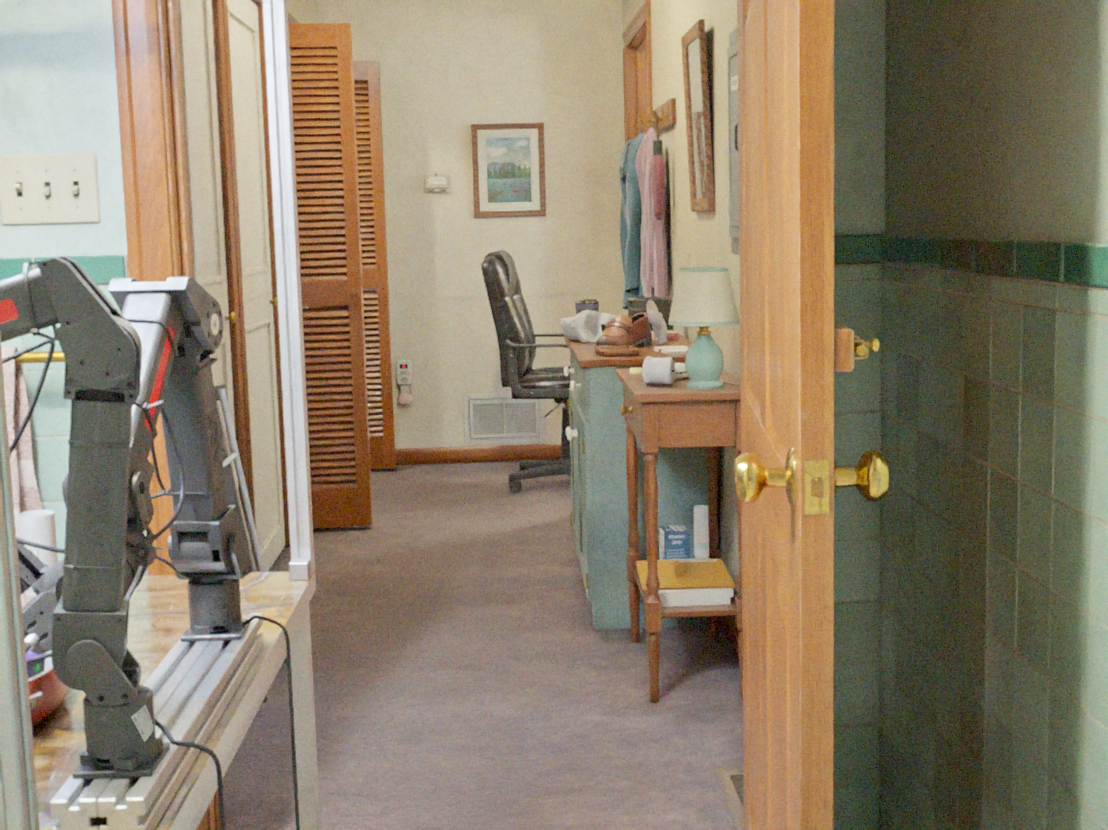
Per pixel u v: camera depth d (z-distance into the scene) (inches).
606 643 165.00
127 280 59.83
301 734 85.01
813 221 56.67
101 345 47.38
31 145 92.50
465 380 288.45
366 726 139.81
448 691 149.60
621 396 166.94
